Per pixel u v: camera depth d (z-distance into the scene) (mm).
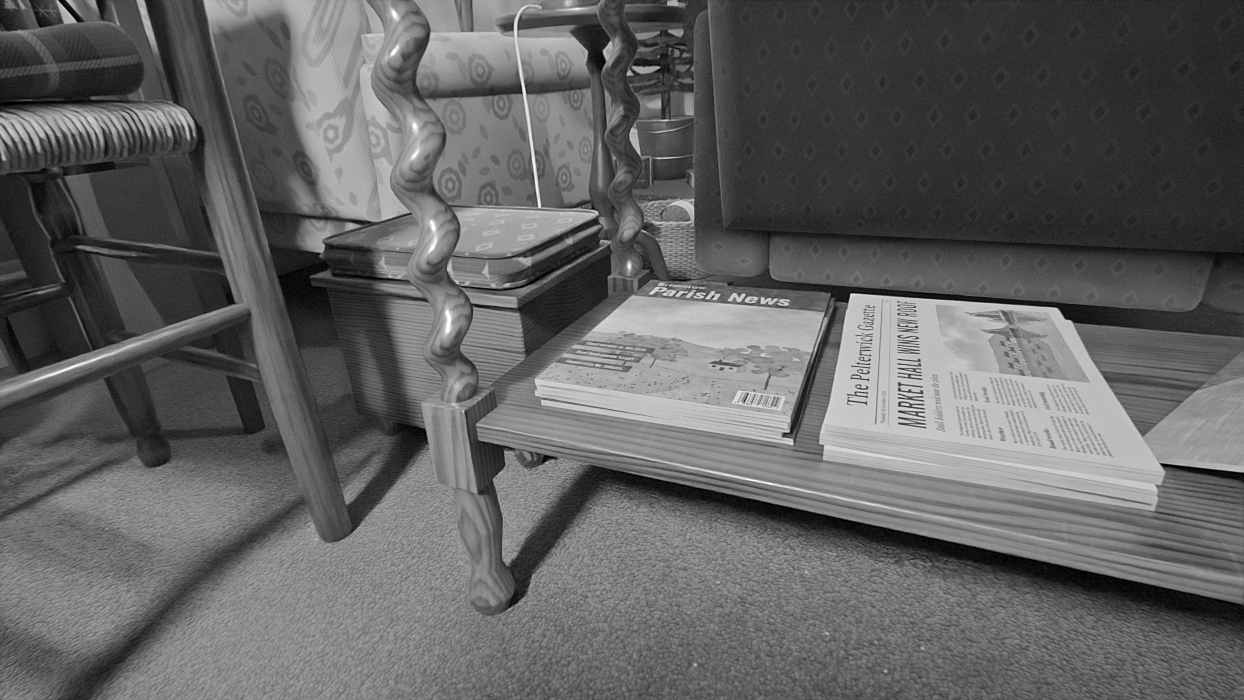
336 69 993
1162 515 372
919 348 541
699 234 976
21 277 1246
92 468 876
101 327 783
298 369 638
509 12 2611
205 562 688
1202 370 536
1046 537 360
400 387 841
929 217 800
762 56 772
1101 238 745
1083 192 719
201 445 920
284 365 626
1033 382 475
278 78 1011
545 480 798
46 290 737
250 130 1122
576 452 480
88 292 766
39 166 443
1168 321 1168
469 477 523
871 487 410
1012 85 690
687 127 2911
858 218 837
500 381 582
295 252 1802
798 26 738
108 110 481
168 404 1050
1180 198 687
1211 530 359
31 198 720
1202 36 609
